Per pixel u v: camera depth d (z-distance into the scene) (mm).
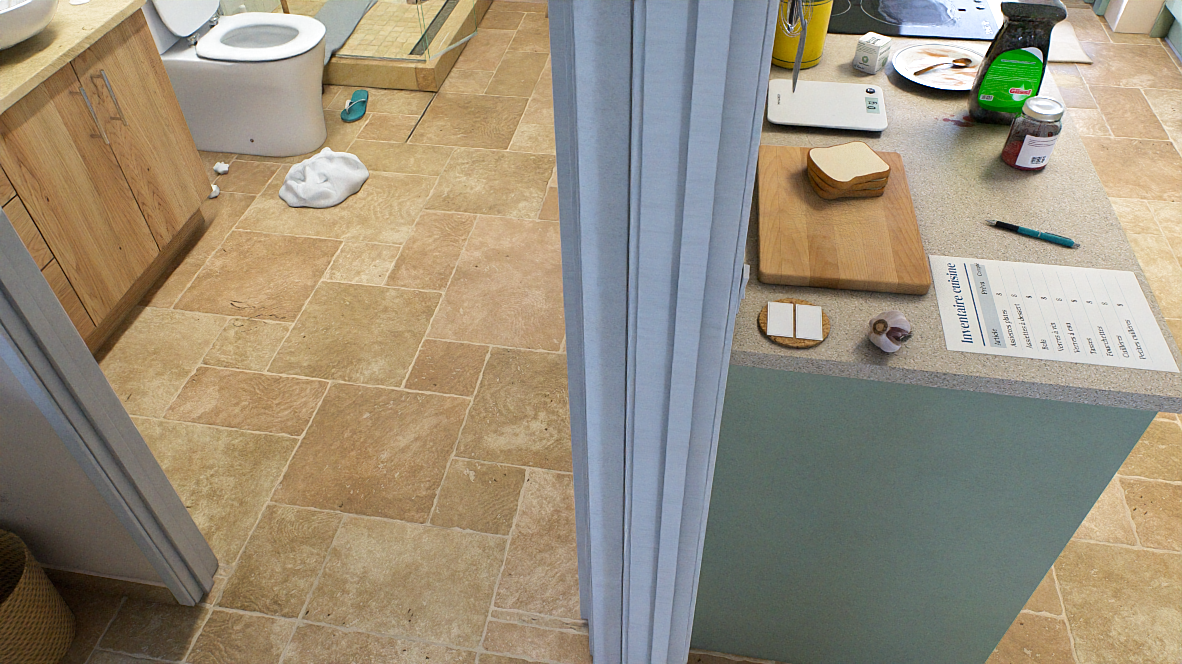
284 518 2060
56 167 2188
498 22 4075
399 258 2781
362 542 2006
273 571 1956
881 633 1622
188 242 2869
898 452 1257
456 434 2237
